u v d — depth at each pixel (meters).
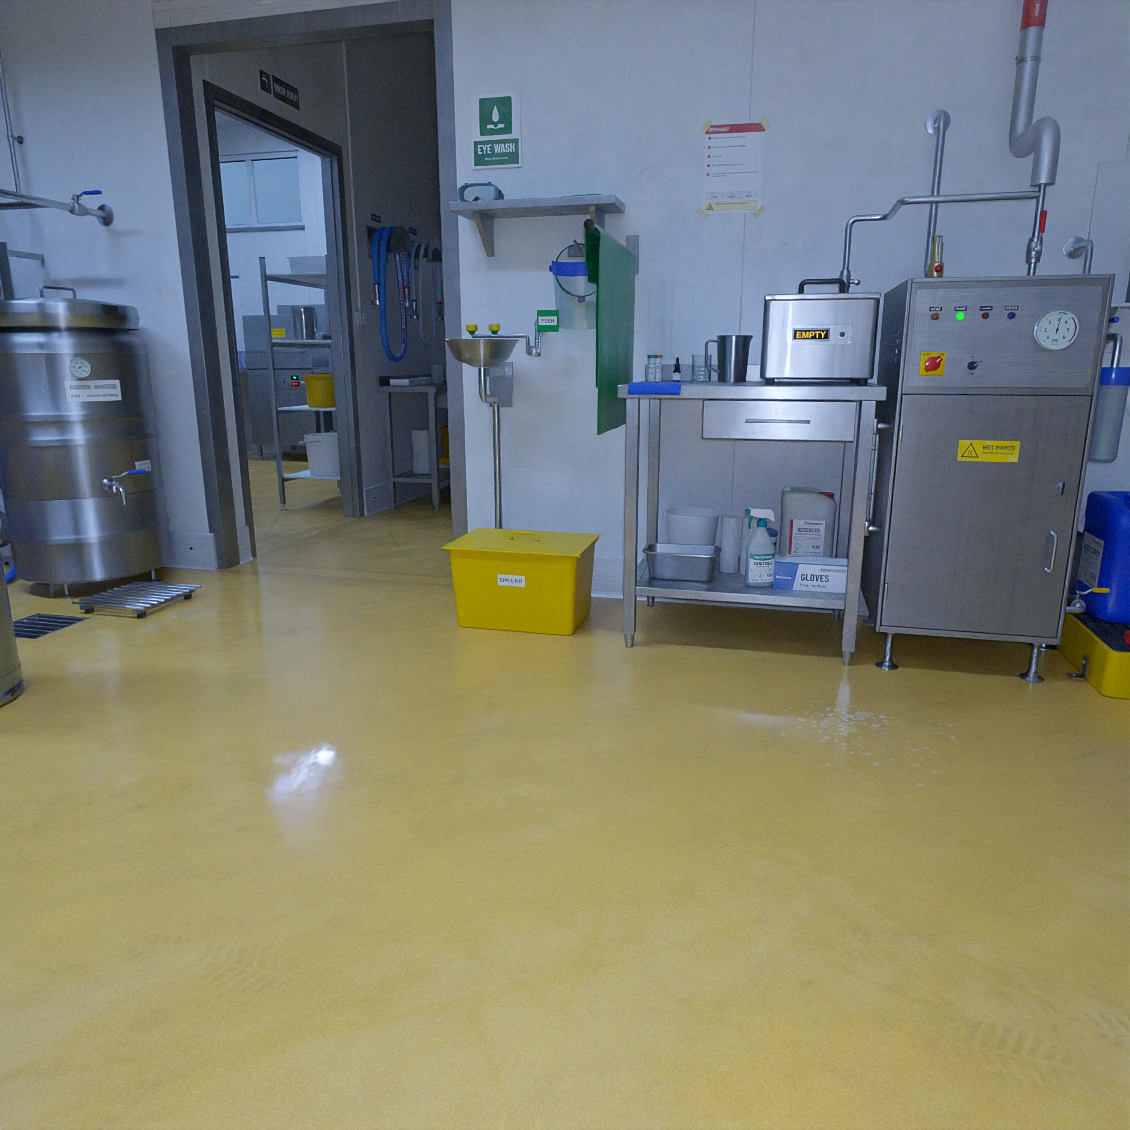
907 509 2.434
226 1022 1.206
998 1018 1.212
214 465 3.712
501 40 3.001
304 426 7.760
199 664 2.628
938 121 2.641
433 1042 1.170
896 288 2.519
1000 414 2.315
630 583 2.715
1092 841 1.658
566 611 2.869
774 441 3.091
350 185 4.764
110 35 3.365
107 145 3.482
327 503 5.592
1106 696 2.373
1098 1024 1.201
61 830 1.700
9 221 3.685
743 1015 1.218
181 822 1.729
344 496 5.081
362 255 4.945
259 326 7.640
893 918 1.430
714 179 2.932
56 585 3.554
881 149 2.784
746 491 3.159
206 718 2.231
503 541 2.993
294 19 3.164
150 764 1.977
